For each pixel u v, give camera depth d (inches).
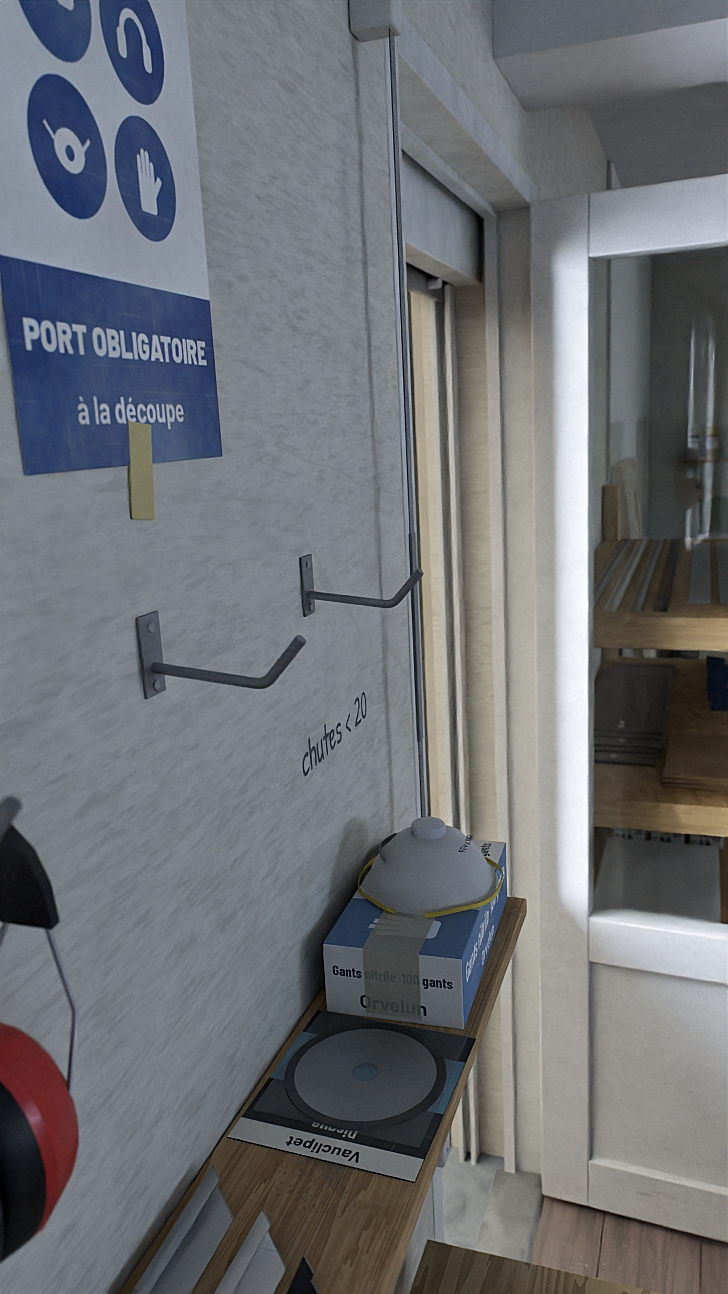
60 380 19.55
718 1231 80.40
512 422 74.44
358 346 36.35
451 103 48.02
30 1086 15.15
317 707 33.36
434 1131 26.96
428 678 83.38
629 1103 81.69
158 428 23.10
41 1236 19.77
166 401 23.41
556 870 78.68
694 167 125.81
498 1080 90.31
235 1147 26.82
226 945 27.30
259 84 27.89
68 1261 20.66
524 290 71.96
